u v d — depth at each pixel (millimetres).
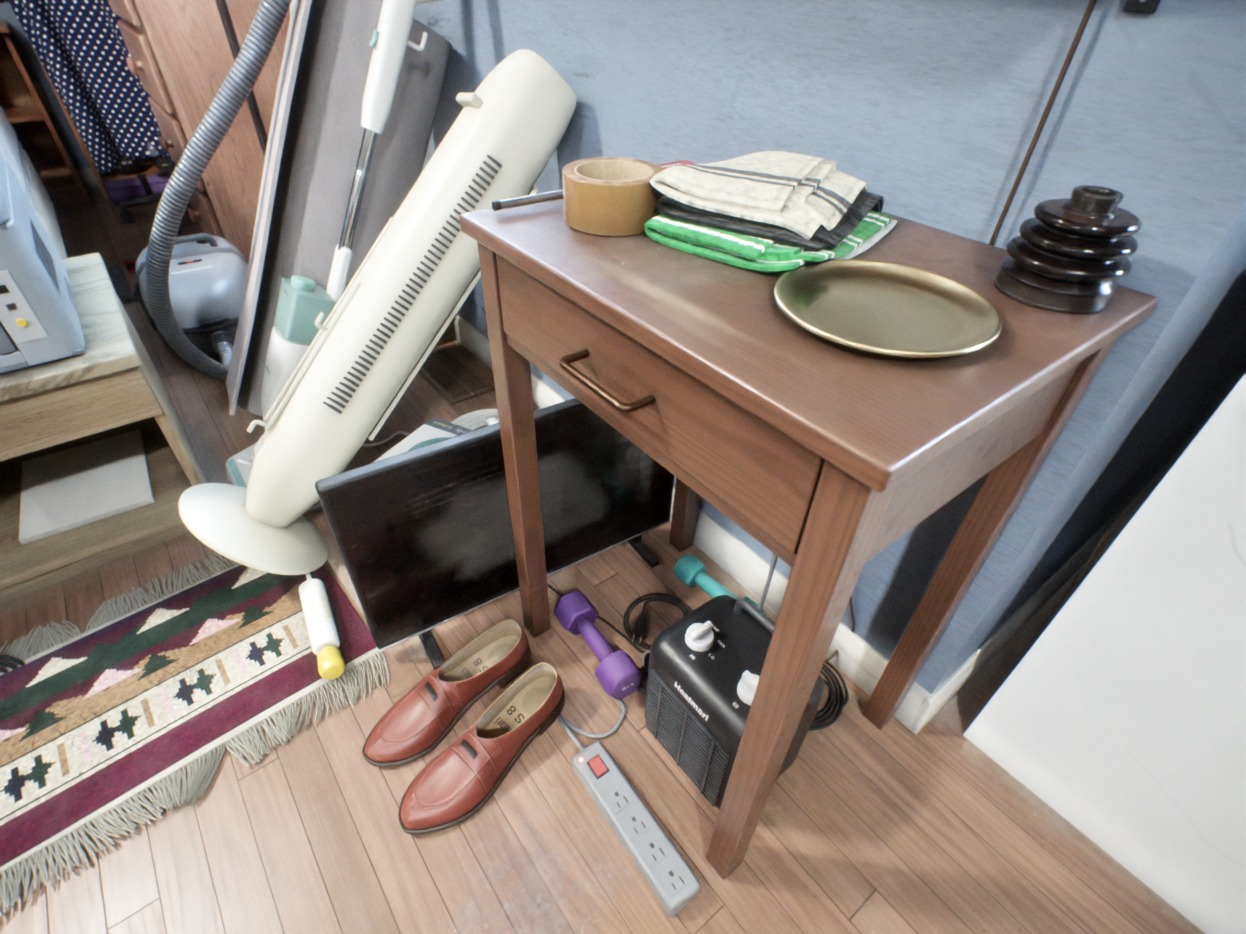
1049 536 824
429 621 1066
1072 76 543
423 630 1072
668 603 1176
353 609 1142
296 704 1000
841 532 416
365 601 963
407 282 1026
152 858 835
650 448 575
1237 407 636
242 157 1952
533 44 1112
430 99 1295
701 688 790
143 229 2608
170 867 827
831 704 1025
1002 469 669
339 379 1049
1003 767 948
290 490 1104
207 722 968
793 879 831
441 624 1087
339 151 1216
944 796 916
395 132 1253
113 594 1166
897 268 551
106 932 772
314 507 1341
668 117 927
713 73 835
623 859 845
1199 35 475
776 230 568
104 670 1031
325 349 1046
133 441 1405
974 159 627
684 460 532
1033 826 887
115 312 1127
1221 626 695
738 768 667
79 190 2794
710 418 483
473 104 982
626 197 602
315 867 830
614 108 1010
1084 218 485
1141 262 554
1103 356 576
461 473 924
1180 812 777
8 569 1133
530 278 625
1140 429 818
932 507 520
